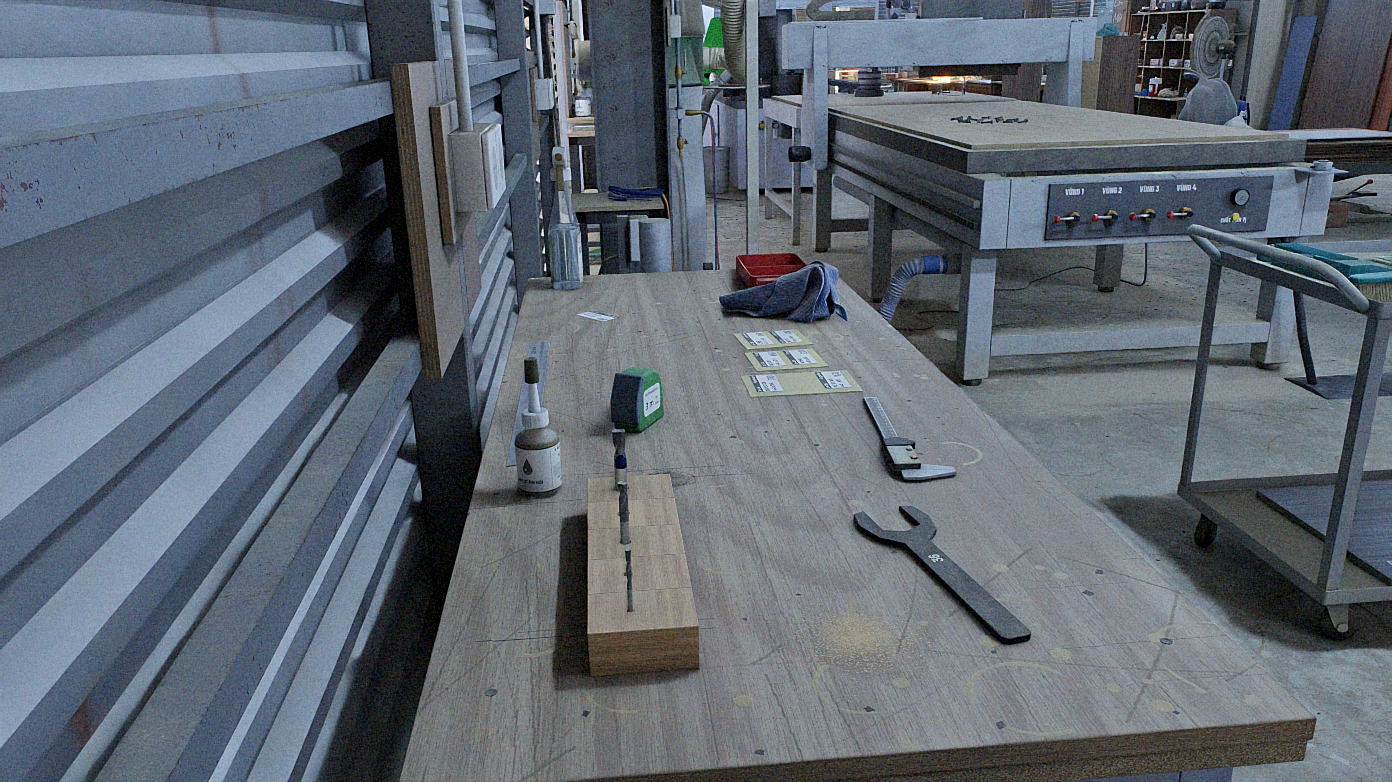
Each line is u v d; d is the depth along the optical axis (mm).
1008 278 5759
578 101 6616
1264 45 12623
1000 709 700
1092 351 4399
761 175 9031
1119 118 4862
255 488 801
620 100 4406
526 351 1552
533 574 895
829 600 842
